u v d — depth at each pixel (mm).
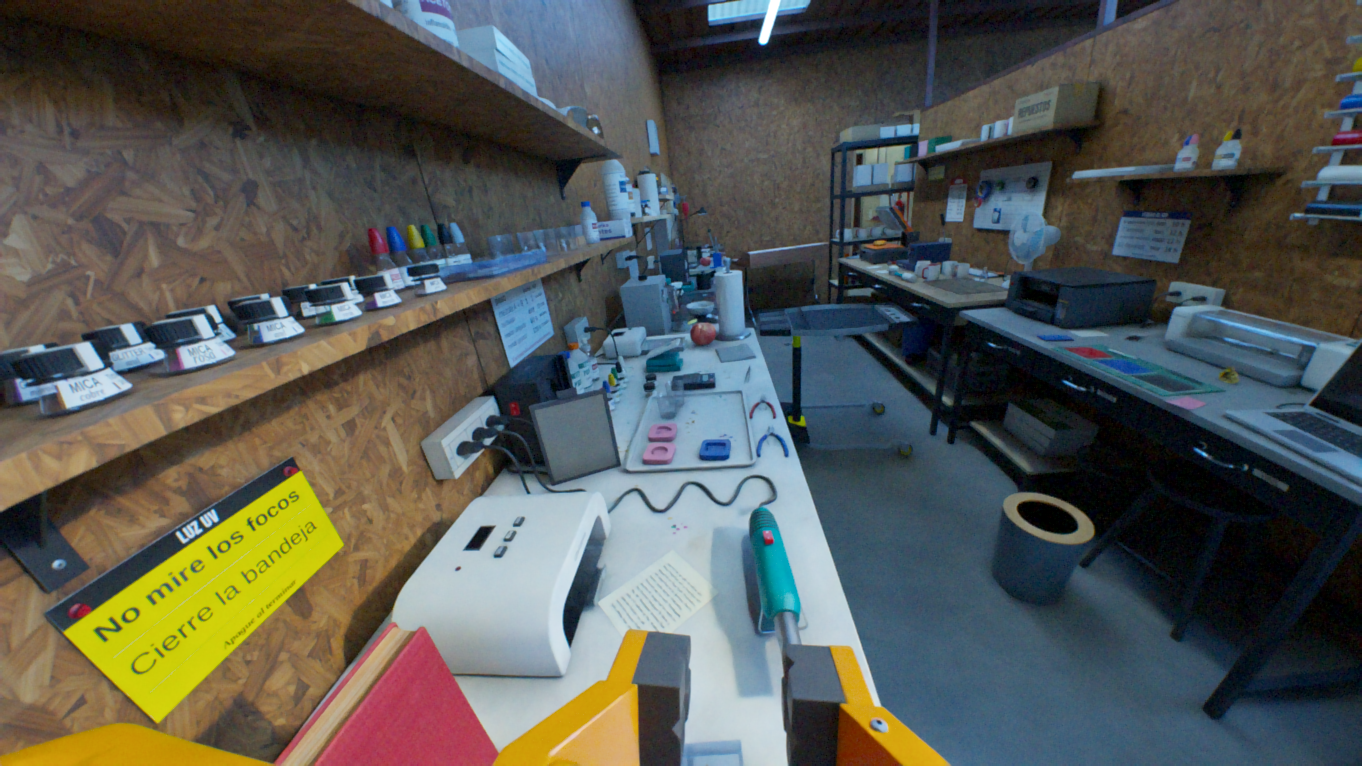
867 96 4514
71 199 272
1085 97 1723
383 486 548
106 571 280
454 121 685
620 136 2241
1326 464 732
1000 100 2365
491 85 545
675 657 80
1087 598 1320
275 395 417
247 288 396
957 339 3072
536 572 448
